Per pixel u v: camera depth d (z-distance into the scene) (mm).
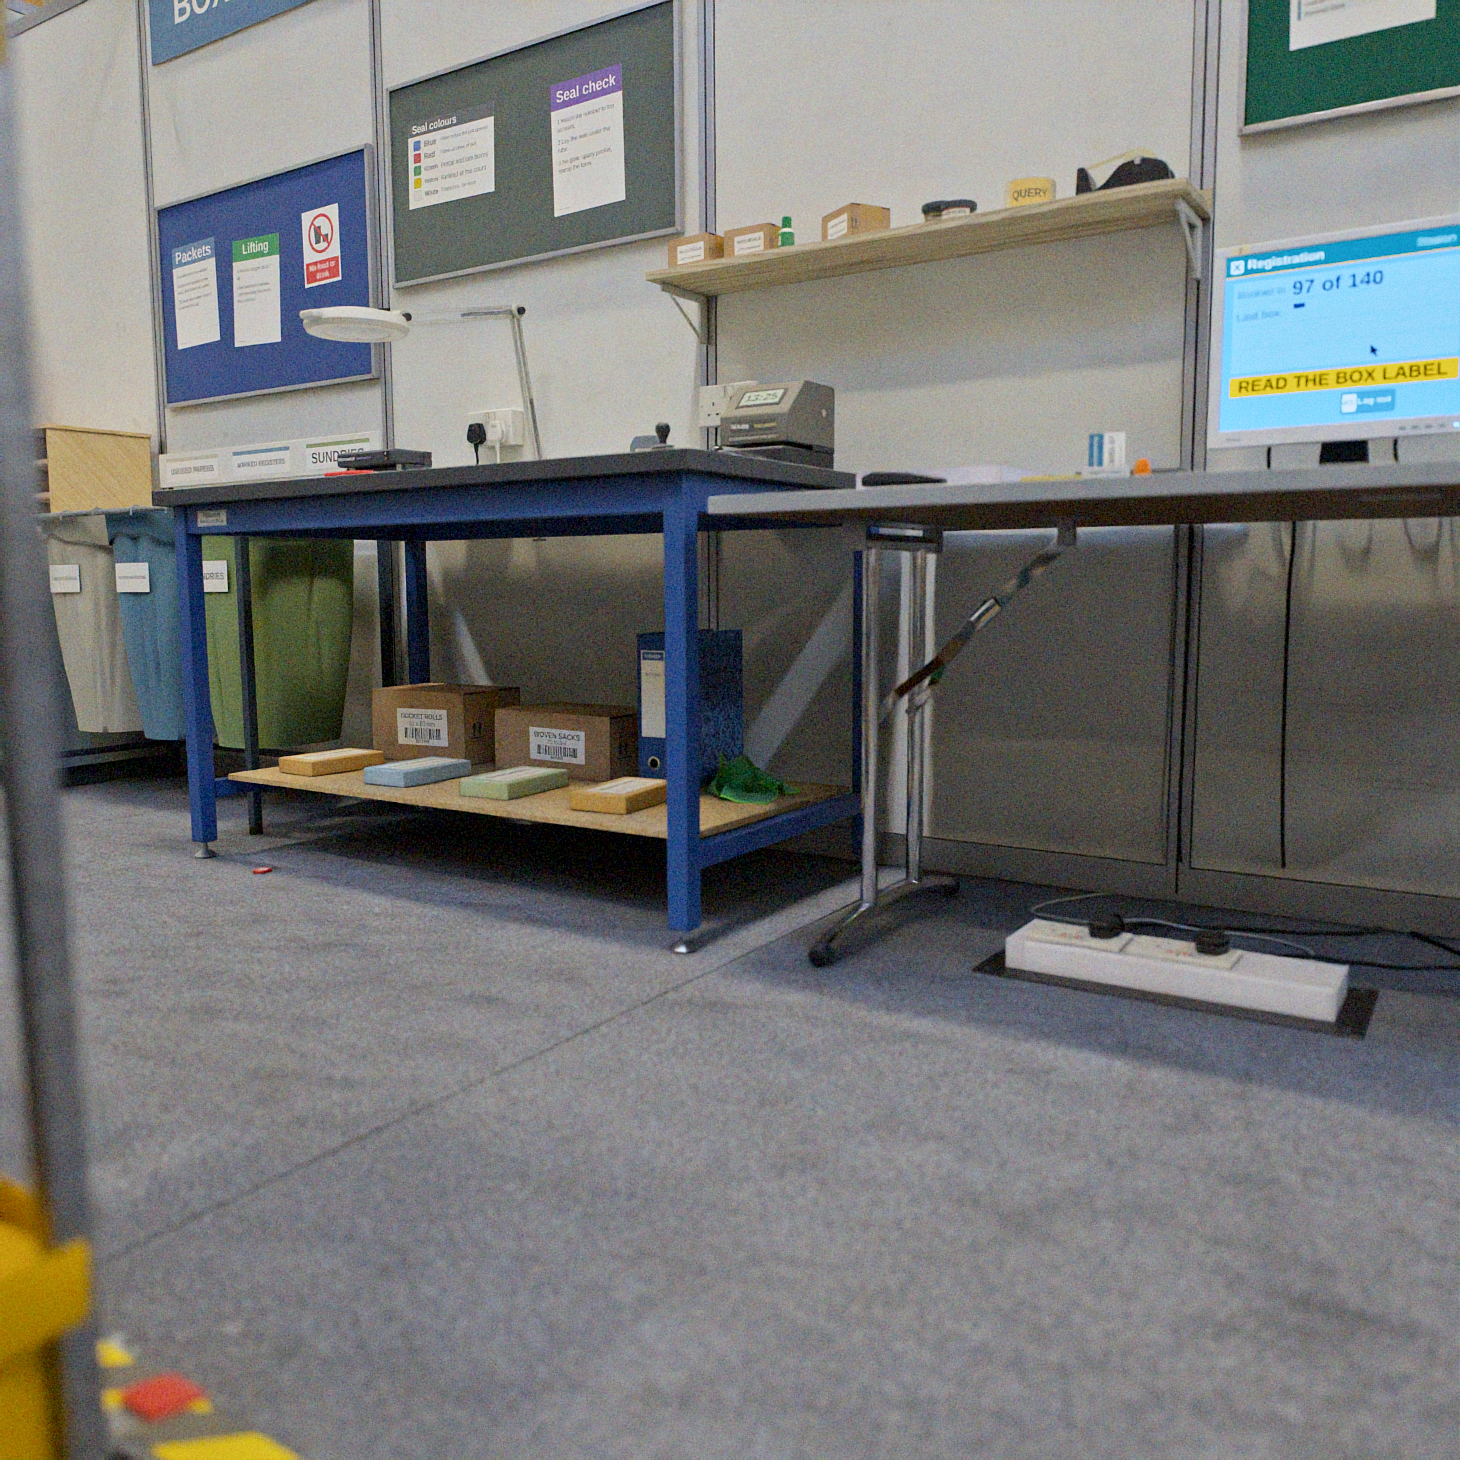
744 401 2327
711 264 2452
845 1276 1056
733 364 2683
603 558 2935
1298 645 2117
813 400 2327
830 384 2559
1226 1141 1304
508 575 3108
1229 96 2088
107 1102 1420
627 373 2842
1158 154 2161
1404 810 2052
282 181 3402
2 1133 1339
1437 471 1275
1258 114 2051
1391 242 1797
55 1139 607
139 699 3280
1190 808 2242
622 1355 949
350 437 3282
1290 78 2019
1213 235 2132
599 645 2968
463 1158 1278
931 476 1939
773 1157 1277
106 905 2301
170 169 3700
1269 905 2183
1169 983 1765
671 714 1950
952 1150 1290
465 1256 1091
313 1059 1548
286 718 3084
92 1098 1431
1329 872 2126
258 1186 1220
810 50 2507
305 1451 843
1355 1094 1420
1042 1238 1115
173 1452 840
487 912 2240
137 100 3757
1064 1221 1144
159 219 3725
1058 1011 1705
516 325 3011
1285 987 1681
